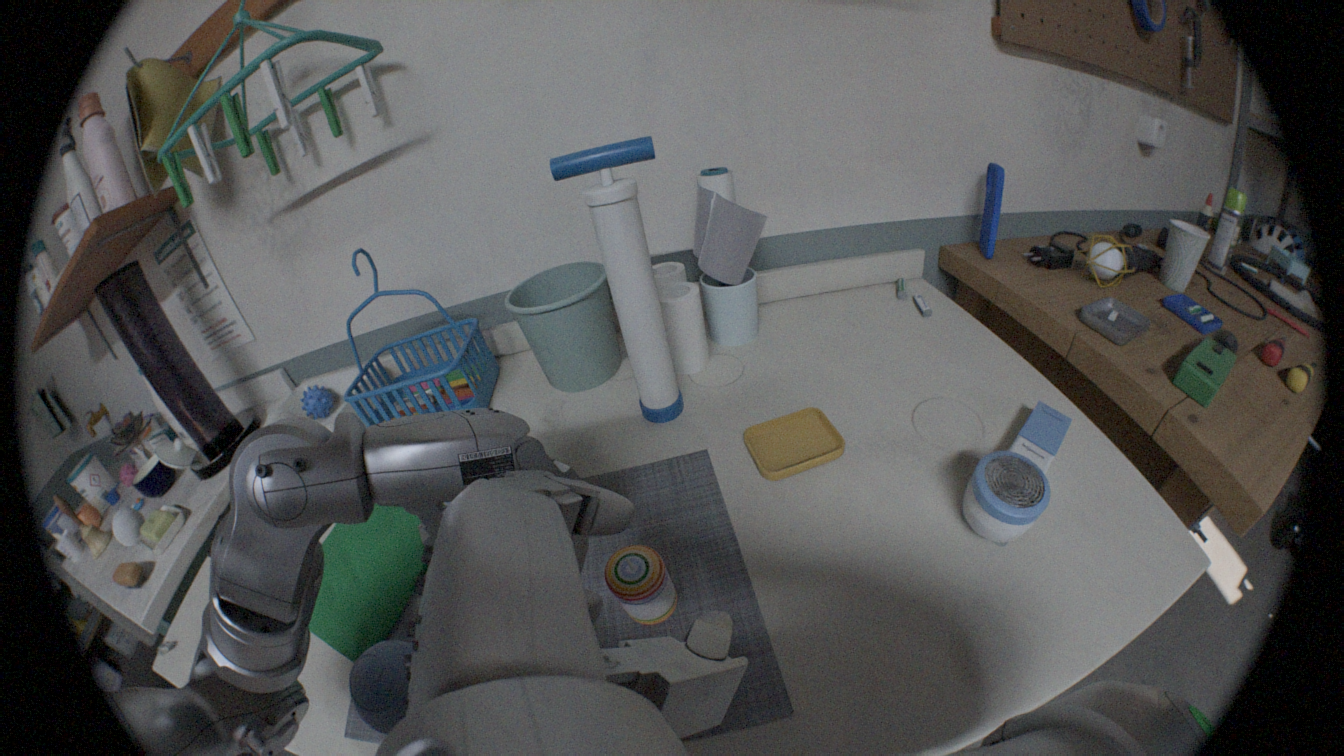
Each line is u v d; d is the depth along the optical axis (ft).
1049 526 0.759
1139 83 1.210
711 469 1.206
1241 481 0.417
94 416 1.707
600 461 1.318
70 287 0.760
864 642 0.704
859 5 1.224
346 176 1.438
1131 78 1.206
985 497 0.740
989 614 0.654
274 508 0.378
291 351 1.915
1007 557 0.744
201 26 0.722
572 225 1.749
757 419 1.352
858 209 1.797
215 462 1.412
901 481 1.025
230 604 0.359
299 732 0.552
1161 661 1.376
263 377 1.916
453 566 0.245
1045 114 1.451
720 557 0.959
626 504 0.641
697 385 1.560
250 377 1.972
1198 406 0.658
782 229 1.841
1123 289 1.262
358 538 1.127
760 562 0.931
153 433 1.752
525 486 0.448
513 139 1.493
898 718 0.548
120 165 0.764
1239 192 0.849
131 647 2.104
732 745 0.585
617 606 0.888
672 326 1.506
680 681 0.283
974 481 0.795
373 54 1.077
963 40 1.274
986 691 0.523
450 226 1.673
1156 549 0.556
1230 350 0.650
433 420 0.574
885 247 1.921
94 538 0.856
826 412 1.313
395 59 1.192
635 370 1.327
